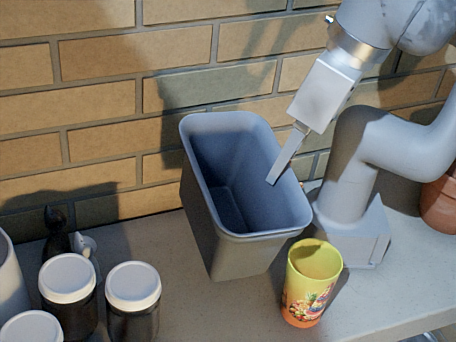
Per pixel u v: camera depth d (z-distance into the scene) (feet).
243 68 3.259
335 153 3.192
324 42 3.354
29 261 3.390
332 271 3.159
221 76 3.239
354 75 2.396
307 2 3.139
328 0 3.180
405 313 3.376
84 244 3.073
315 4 3.165
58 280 2.811
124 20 2.826
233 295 3.350
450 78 3.939
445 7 2.229
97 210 3.546
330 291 3.076
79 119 3.091
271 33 3.180
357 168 3.180
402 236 3.788
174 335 3.140
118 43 2.896
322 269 3.227
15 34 2.682
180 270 3.439
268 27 3.148
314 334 3.223
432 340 4.987
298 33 3.245
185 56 3.080
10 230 3.401
